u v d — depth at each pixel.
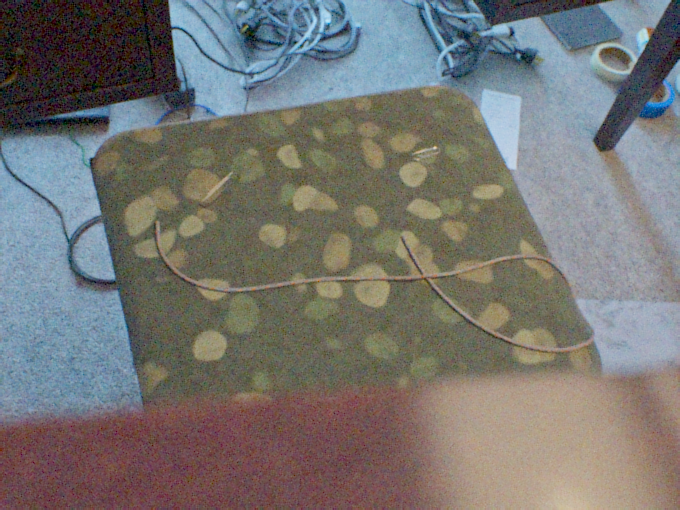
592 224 1.268
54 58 0.697
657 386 0.095
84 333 1.053
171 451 0.078
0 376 1.006
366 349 0.585
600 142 1.356
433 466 0.083
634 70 1.215
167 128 0.694
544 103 1.419
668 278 1.222
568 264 1.215
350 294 0.612
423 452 0.084
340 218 0.654
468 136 0.729
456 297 0.622
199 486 0.077
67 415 0.079
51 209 1.162
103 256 1.126
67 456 0.076
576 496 0.085
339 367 0.574
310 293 0.608
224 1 1.469
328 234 0.643
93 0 0.658
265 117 0.715
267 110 0.731
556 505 0.084
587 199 1.298
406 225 0.658
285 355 0.575
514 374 0.591
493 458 0.085
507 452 0.086
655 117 1.425
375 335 0.593
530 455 0.086
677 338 1.145
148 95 0.784
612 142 1.344
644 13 1.606
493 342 0.602
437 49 1.466
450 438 0.086
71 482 0.075
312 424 0.083
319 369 0.571
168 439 0.079
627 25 1.578
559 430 0.089
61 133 1.248
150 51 0.744
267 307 0.596
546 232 1.247
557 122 1.395
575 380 0.093
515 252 0.657
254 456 0.080
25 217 1.149
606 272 1.215
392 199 0.672
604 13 1.573
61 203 1.171
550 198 1.290
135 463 0.077
